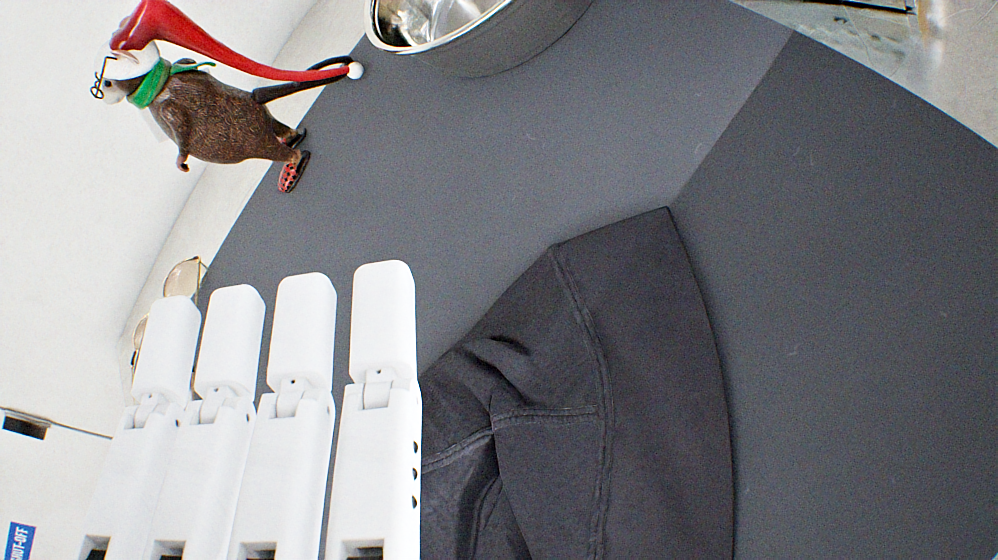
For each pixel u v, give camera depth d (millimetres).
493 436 219
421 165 311
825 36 198
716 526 171
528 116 276
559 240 245
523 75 286
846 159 181
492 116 290
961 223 151
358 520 103
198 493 110
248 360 141
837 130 185
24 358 489
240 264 402
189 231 488
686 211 214
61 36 370
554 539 193
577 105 260
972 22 159
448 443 219
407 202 309
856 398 160
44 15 351
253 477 112
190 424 125
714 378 186
